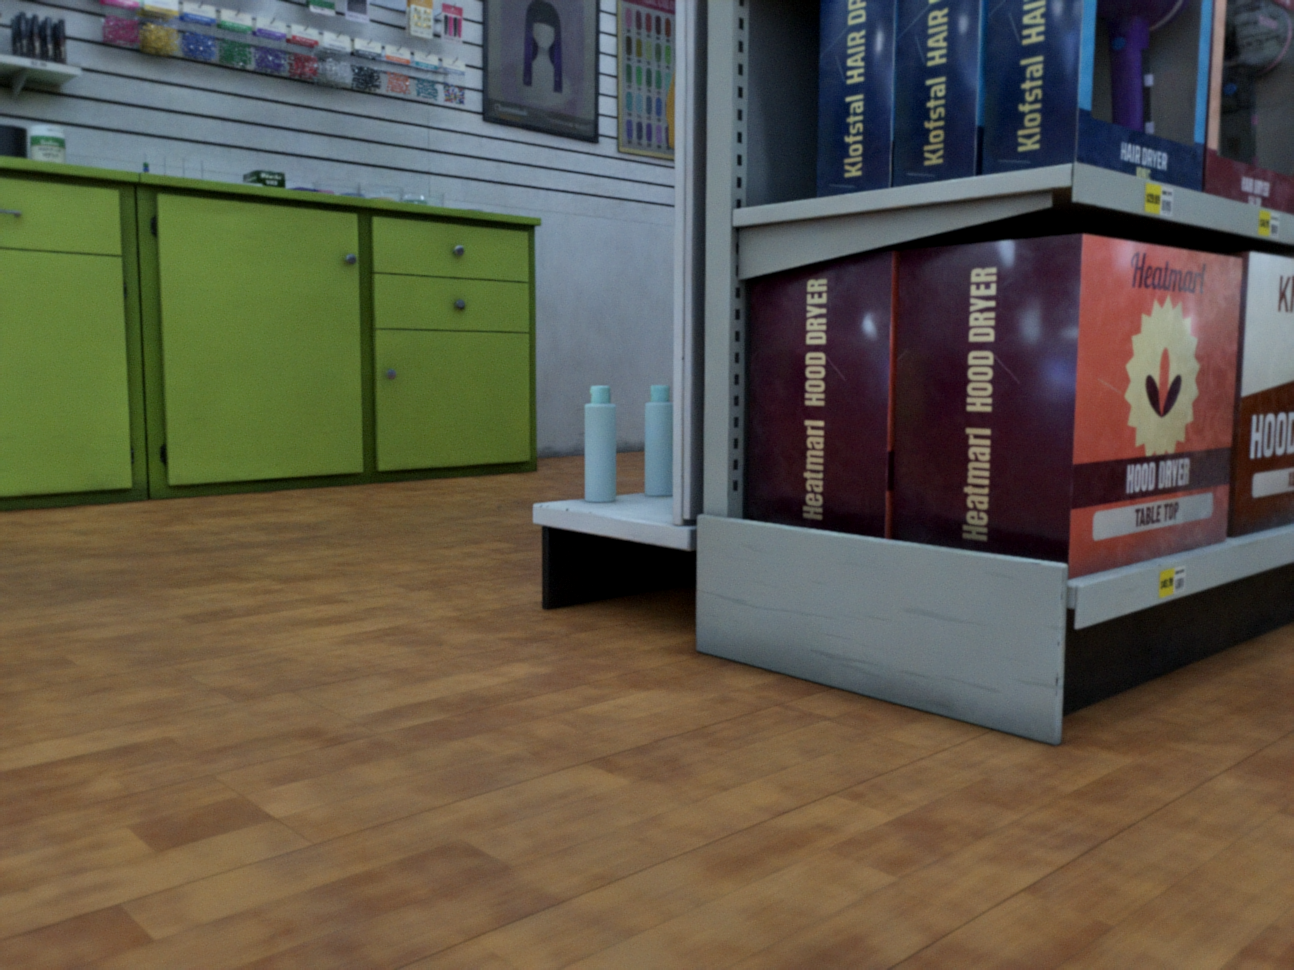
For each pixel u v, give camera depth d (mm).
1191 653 1351
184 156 3337
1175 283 1174
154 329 2917
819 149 1271
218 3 3370
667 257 4661
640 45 4469
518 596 1732
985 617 1101
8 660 1354
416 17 3684
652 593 1758
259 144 3484
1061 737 1084
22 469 2719
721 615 1363
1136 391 1136
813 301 1276
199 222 2953
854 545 1211
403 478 3439
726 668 1325
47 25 2949
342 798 926
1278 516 1426
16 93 2996
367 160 3729
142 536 2323
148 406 2922
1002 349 1109
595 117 4340
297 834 855
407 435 3414
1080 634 1159
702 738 1076
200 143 3378
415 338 3407
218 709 1163
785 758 1022
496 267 3582
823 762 1013
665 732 1093
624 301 4523
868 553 1198
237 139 3437
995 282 1110
